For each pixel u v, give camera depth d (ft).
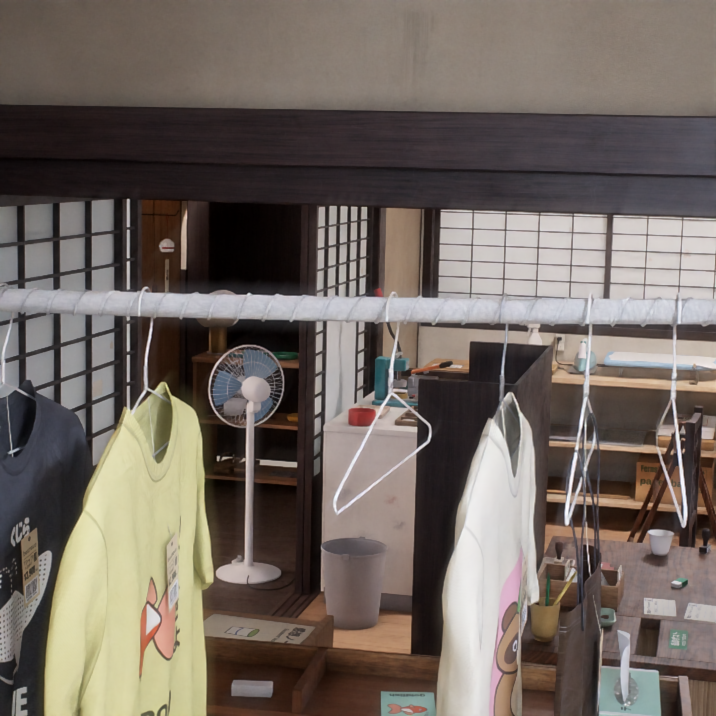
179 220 25.231
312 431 18.867
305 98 8.389
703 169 7.736
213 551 21.178
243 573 19.810
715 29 7.778
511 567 4.931
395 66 8.233
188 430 5.748
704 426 22.426
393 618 18.343
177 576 5.513
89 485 4.670
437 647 11.173
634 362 22.425
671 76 7.867
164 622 5.438
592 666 5.125
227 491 24.881
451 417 10.898
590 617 5.068
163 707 5.538
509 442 5.630
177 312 5.123
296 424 24.611
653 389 23.985
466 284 24.694
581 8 7.936
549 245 24.255
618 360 22.527
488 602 4.657
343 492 18.589
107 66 8.663
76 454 5.983
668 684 8.678
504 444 4.781
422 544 11.090
